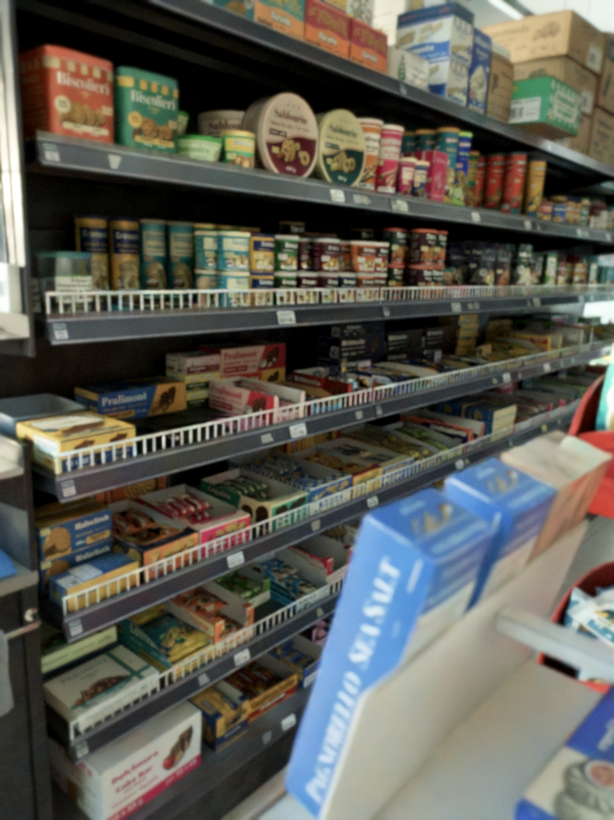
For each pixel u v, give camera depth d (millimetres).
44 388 1592
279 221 2041
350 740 357
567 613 1011
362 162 1685
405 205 1828
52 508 1430
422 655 387
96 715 1404
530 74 2547
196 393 1794
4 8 987
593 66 2643
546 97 2135
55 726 1390
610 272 3347
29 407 1539
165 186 1555
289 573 2021
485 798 488
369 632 393
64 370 1622
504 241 3278
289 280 1576
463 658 465
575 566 3266
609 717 517
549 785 447
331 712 427
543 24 2488
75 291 1173
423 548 364
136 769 1490
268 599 1934
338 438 2394
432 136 2037
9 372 1519
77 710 1379
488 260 2368
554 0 6099
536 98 2155
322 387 1929
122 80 1160
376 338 2376
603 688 865
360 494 1995
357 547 390
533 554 515
